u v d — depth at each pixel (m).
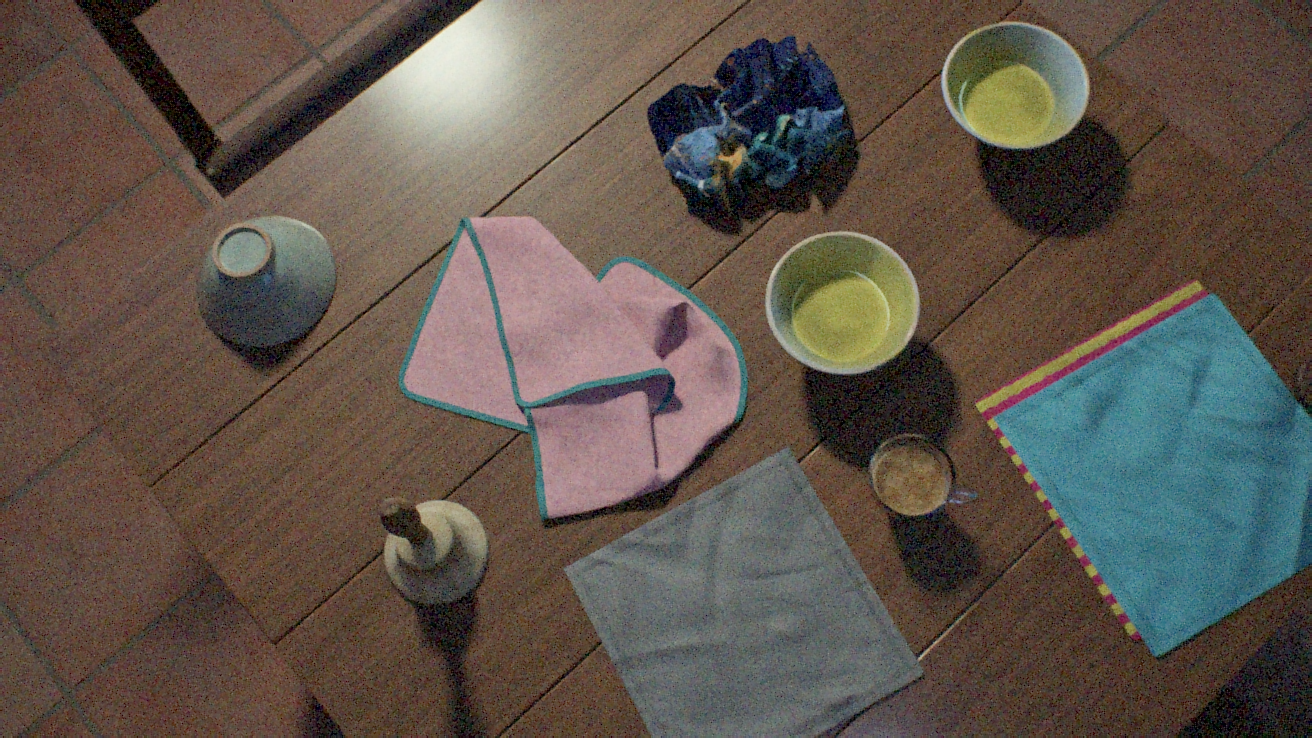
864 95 1.171
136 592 1.813
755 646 1.015
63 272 1.978
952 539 1.038
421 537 0.970
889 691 1.000
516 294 1.115
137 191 2.018
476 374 1.098
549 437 1.076
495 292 1.120
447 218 1.148
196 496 1.075
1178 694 0.993
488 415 1.086
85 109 2.069
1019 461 1.054
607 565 1.041
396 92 1.192
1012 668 1.004
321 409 1.095
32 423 1.900
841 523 1.046
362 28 2.096
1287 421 1.056
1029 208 1.129
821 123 1.143
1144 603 1.013
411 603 1.039
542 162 1.162
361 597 1.042
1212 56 2.019
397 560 1.028
